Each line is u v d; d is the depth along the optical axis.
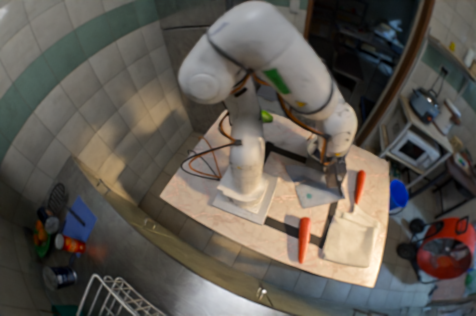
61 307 0.156
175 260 0.391
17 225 0.257
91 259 0.354
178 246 0.711
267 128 0.752
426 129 0.652
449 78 0.435
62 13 0.224
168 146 1.496
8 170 0.225
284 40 0.140
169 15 0.711
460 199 0.651
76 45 0.409
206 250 1.135
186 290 0.340
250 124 0.365
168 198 0.583
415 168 0.907
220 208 0.549
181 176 0.633
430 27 0.310
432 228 0.680
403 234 1.013
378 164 0.624
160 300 0.316
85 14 0.345
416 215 1.080
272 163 0.651
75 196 0.483
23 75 0.201
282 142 0.706
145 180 1.341
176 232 1.210
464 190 0.508
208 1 0.585
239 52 0.155
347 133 0.247
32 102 0.307
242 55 0.159
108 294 0.282
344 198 0.522
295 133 0.732
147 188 1.397
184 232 1.211
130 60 0.775
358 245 0.436
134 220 0.611
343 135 0.251
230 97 0.357
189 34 0.802
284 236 0.499
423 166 0.841
